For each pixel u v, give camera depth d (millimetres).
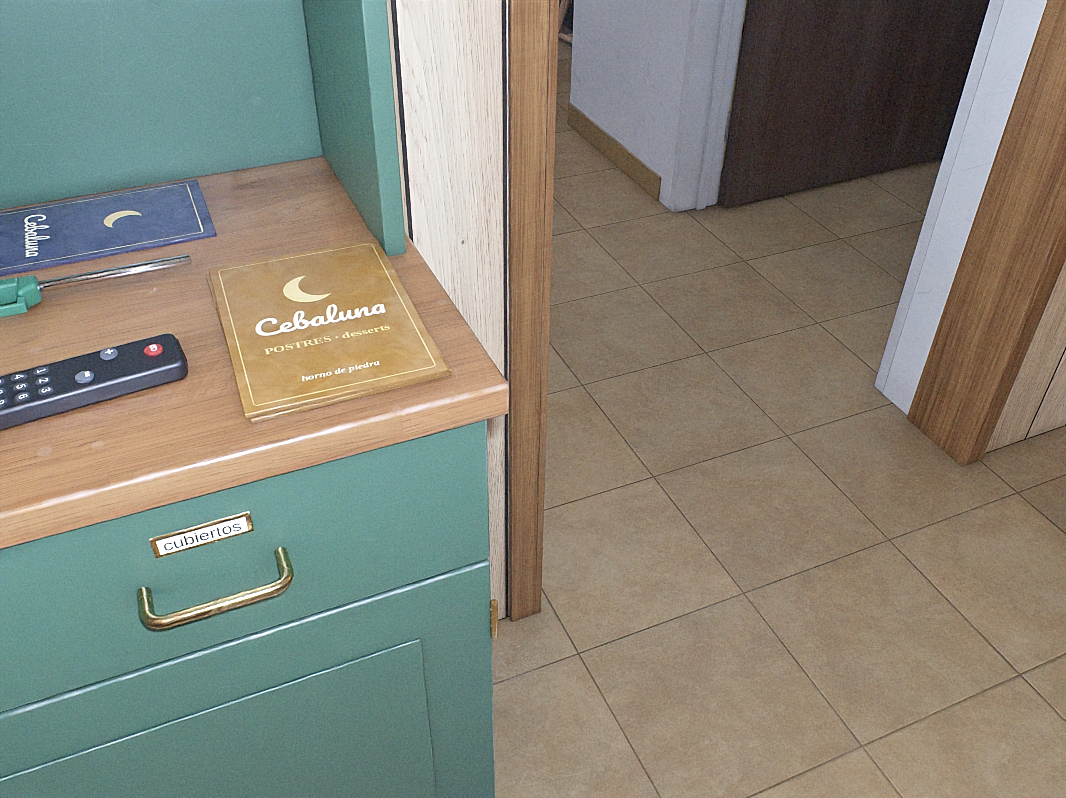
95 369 676
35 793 761
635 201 2921
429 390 689
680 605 1696
